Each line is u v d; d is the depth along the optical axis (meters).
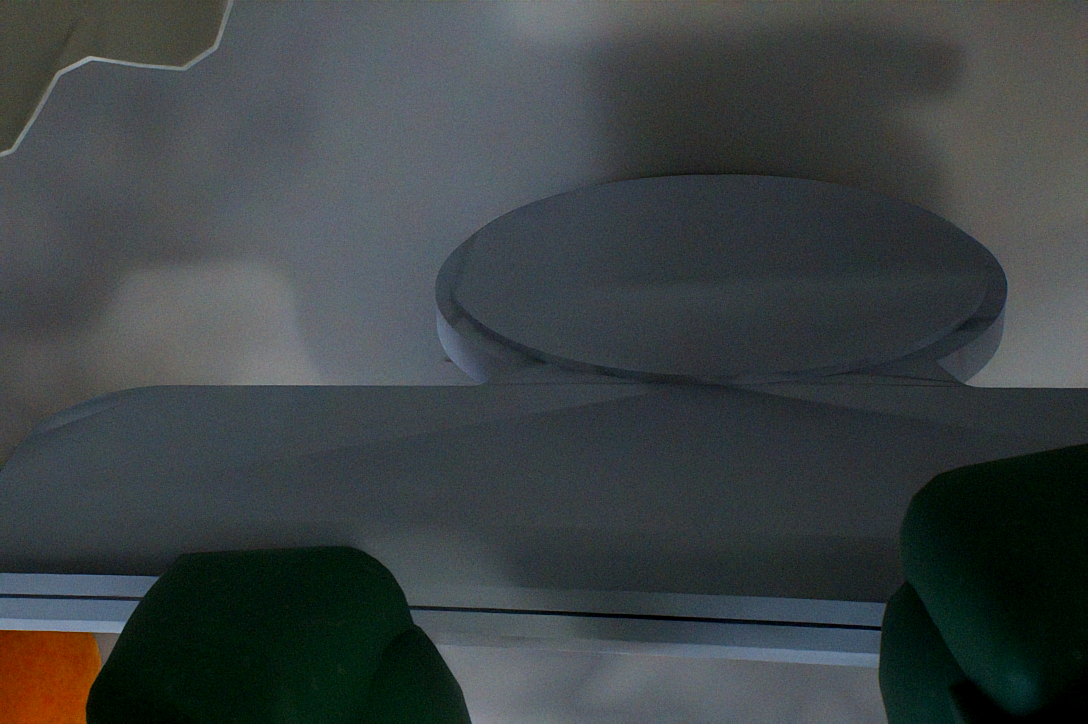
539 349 0.125
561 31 0.155
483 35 0.157
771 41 0.152
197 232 0.167
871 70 0.151
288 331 0.168
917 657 0.078
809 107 0.152
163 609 0.089
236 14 0.161
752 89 0.153
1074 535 0.072
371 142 0.161
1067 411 0.111
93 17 0.112
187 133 0.165
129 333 0.172
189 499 0.111
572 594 0.101
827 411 0.114
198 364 0.171
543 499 0.107
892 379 0.117
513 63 0.157
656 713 0.171
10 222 0.171
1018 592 0.071
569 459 0.111
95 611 0.108
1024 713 0.071
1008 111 0.149
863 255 0.134
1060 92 0.148
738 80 0.153
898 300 0.126
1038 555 0.072
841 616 0.097
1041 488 0.075
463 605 0.102
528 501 0.107
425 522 0.106
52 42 0.122
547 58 0.156
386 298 0.165
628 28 0.154
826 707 0.167
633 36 0.154
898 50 0.150
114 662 0.088
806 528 0.101
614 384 0.120
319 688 0.084
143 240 0.169
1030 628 0.070
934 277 0.129
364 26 0.159
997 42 0.148
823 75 0.151
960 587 0.074
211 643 0.085
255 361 0.170
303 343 0.168
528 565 0.102
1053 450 0.079
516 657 0.172
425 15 0.157
